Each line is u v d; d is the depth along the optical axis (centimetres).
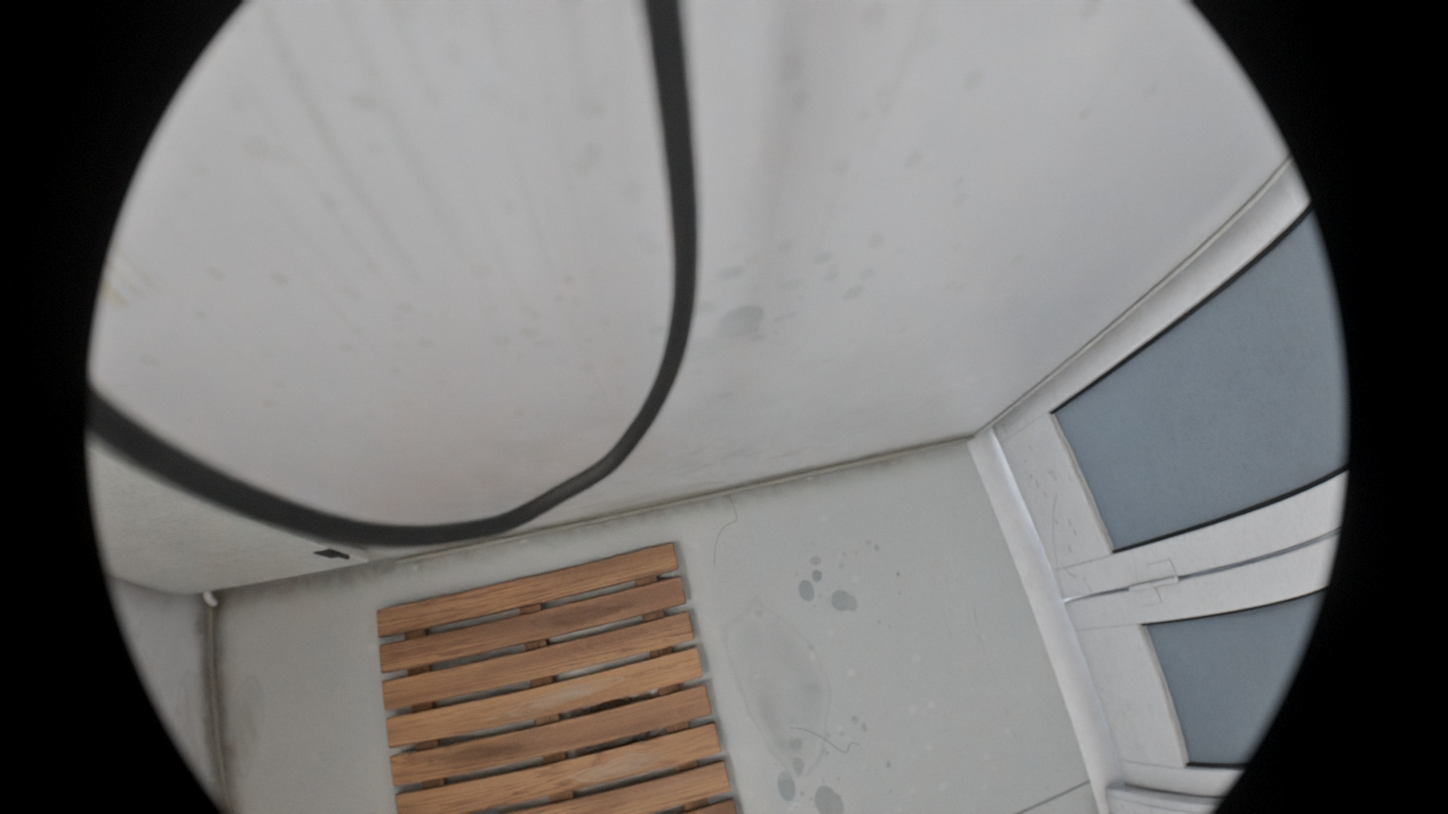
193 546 51.9
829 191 30.8
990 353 59.7
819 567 83.1
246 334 29.0
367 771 68.2
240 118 18.1
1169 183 36.6
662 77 15.5
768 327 43.2
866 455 88.0
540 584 77.1
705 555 82.9
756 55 22.1
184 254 22.7
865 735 74.1
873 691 76.5
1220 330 49.9
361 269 27.4
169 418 33.7
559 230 28.7
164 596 65.3
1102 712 75.7
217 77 16.2
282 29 15.8
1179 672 60.6
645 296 35.8
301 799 65.6
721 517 85.3
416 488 56.4
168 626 64.5
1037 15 22.3
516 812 65.6
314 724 69.9
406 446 47.1
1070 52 24.5
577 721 70.4
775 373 51.4
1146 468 62.7
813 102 24.9
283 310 28.3
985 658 78.8
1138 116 29.5
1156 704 63.6
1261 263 43.8
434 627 76.5
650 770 68.6
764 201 30.3
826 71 23.5
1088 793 71.4
